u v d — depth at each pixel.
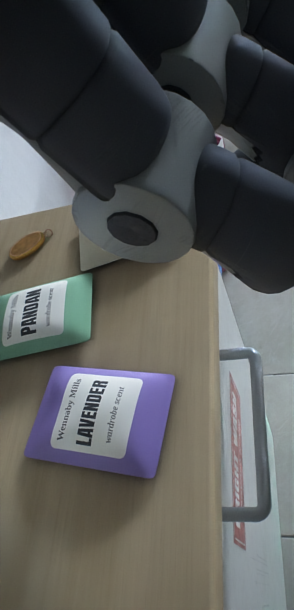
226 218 0.070
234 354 0.403
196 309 0.327
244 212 0.070
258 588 0.500
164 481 0.266
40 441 0.296
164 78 0.079
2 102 0.053
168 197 0.064
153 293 0.348
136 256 0.080
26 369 0.348
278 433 1.097
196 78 0.078
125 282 0.364
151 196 0.063
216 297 0.344
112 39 0.058
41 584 0.256
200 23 0.077
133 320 0.340
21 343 0.347
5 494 0.295
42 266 0.408
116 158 0.060
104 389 0.296
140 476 0.267
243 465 0.499
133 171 0.062
